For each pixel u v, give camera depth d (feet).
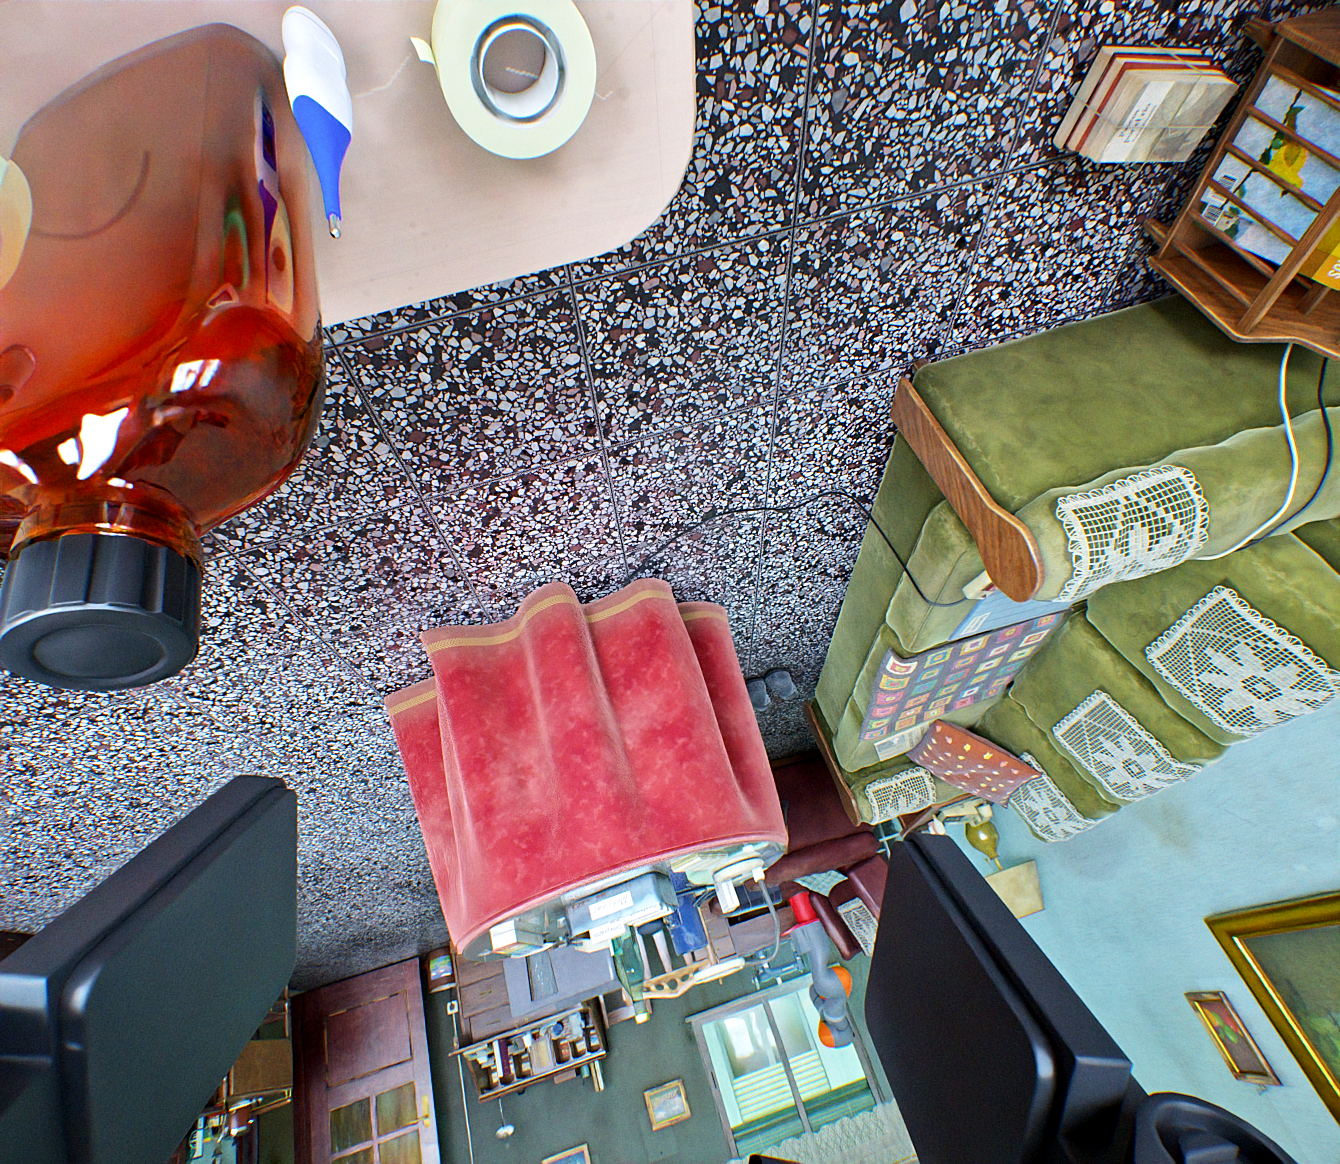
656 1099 16.936
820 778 12.703
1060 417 4.457
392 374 3.972
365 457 4.398
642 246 3.782
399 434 4.330
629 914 5.117
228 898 0.267
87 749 6.112
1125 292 5.238
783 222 3.914
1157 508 3.981
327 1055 16.837
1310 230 3.713
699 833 5.164
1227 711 5.224
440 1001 18.384
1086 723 6.740
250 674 5.920
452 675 5.773
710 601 7.258
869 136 3.651
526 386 4.317
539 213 1.000
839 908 13.151
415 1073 16.772
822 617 8.408
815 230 4.017
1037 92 3.726
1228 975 7.591
